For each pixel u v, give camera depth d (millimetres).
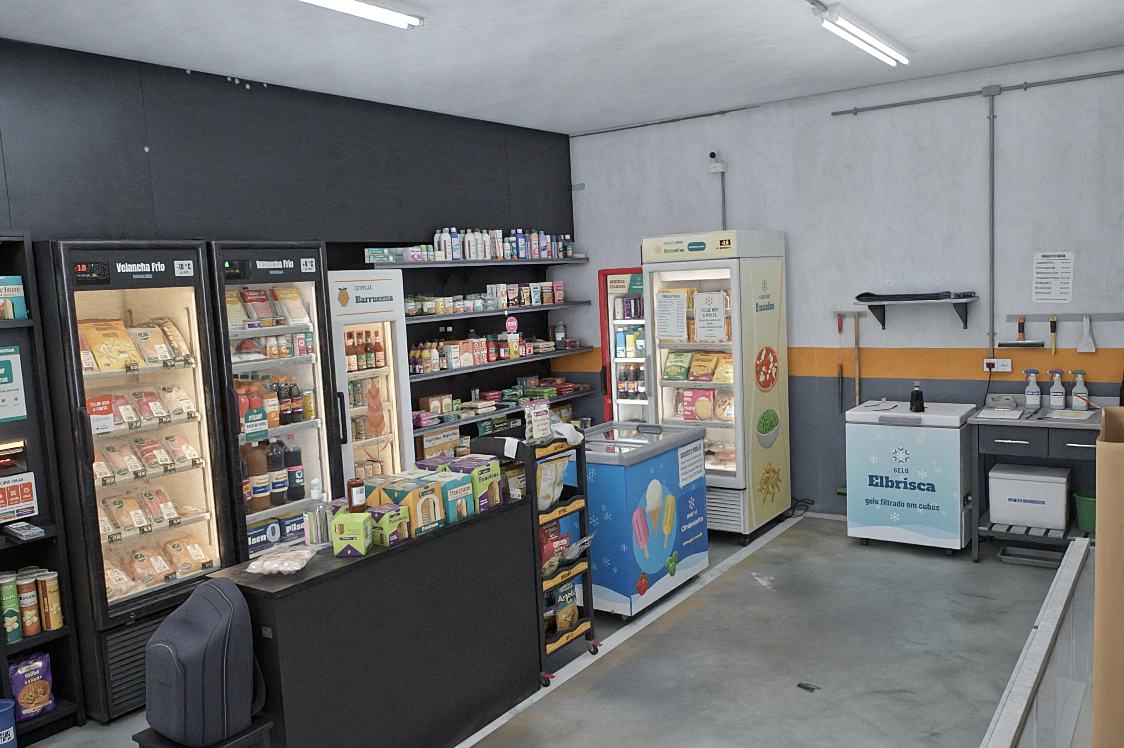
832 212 6043
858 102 5864
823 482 6300
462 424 5987
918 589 4888
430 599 3345
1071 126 5203
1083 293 5267
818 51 4773
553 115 6263
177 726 2638
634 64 4854
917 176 5711
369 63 4536
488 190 6364
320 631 2927
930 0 3933
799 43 4579
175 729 2641
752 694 3786
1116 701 777
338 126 5251
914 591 4862
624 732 3527
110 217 4167
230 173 4675
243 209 4743
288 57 4339
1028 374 5482
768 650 4211
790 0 3826
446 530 3403
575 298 7307
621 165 6920
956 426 5223
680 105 6131
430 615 3347
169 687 2660
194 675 2636
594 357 7269
